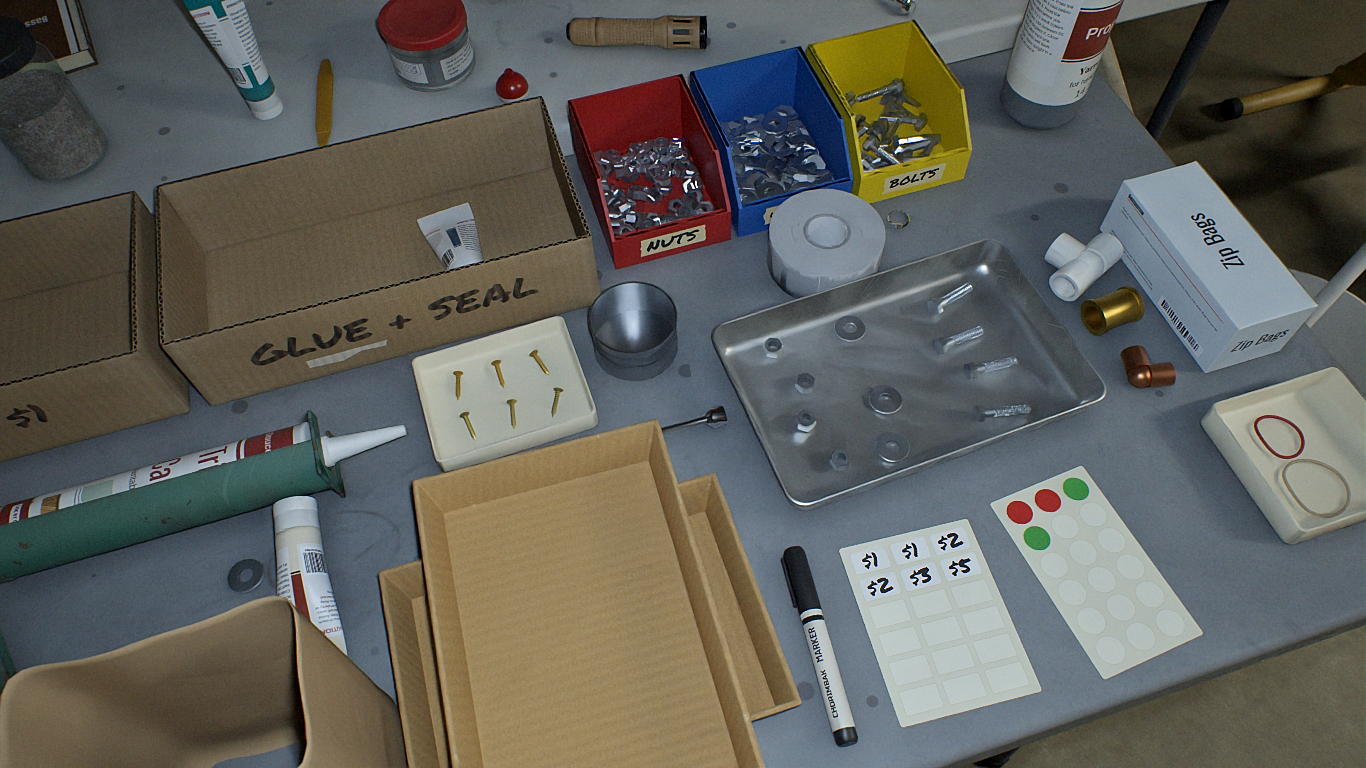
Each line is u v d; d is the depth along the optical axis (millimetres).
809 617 660
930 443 743
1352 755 1312
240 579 702
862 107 939
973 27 1007
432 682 655
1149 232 789
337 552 711
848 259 796
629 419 765
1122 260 835
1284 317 730
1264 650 658
